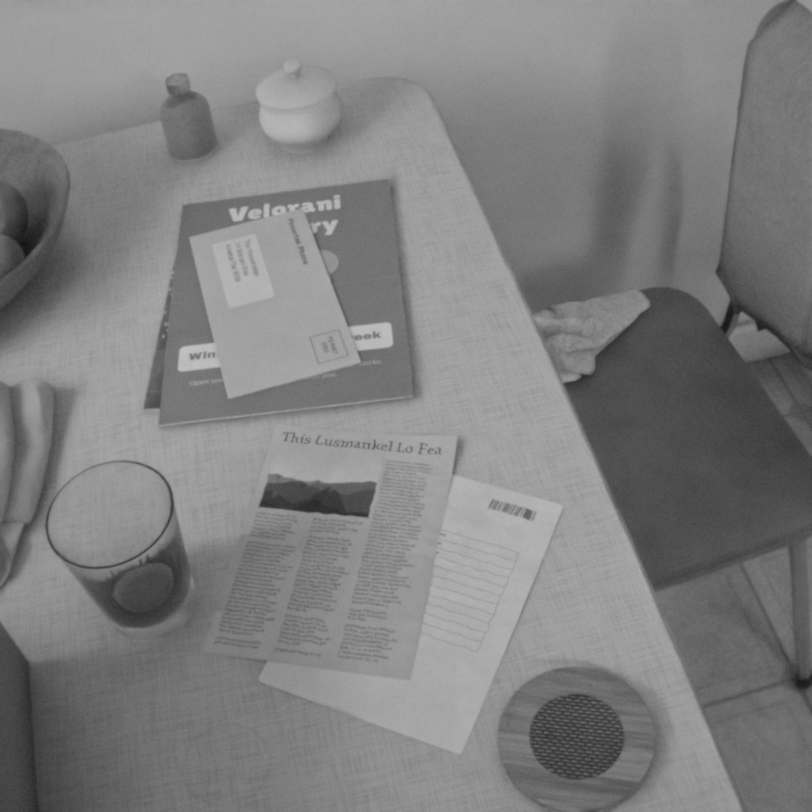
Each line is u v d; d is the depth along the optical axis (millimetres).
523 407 866
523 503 800
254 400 884
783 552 1615
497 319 937
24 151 1071
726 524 1124
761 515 1128
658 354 1297
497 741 674
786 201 1091
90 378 925
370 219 1034
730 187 1199
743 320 1829
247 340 930
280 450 853
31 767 670
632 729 662
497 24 1324
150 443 869
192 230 1045
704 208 1625
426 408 873
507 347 913
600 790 636
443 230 1025
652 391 1256
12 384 928
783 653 1498
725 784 640
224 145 1154
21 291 1014
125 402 902
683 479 1166
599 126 1472
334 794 657
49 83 1238
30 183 1068
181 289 986
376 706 697
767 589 1573
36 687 721
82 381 923
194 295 979
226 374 904
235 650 733
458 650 721
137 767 677
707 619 1548
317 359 908
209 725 695
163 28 1225
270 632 740
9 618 762
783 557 1608
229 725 695
